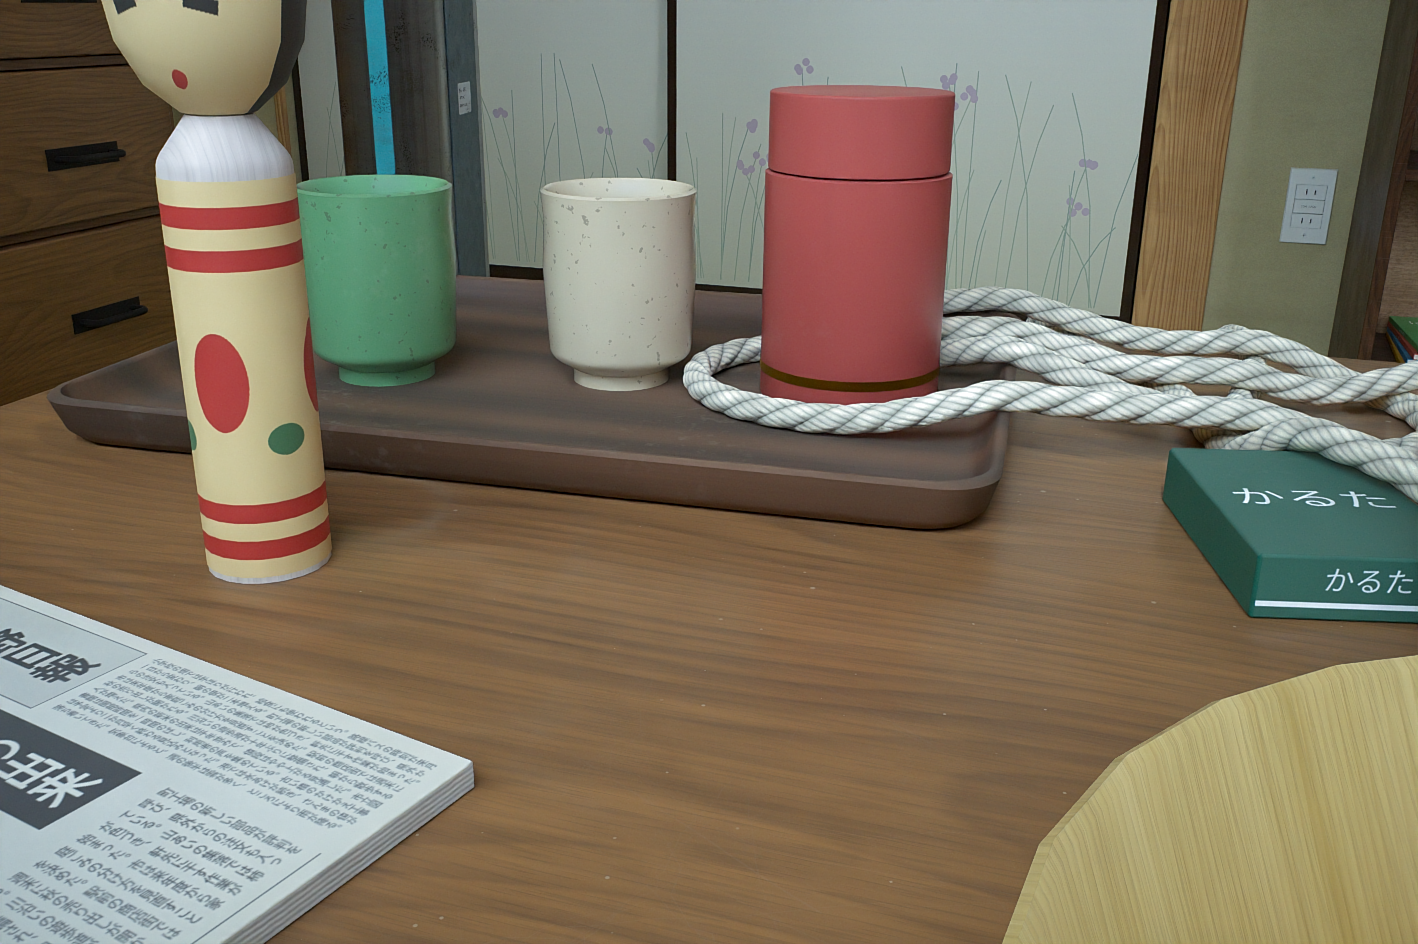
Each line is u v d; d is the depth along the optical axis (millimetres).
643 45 2407
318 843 252
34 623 339
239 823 258
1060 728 308
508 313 688
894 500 413
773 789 283
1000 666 336
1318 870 200
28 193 1562
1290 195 2097
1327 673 209
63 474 465
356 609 364
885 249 494
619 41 2420
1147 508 443
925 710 315
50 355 1623
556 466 440
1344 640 352
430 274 541
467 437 446
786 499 423
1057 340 559
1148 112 2139
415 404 532
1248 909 191
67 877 242
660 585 381
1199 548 407
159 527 419
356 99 1304
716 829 269
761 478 421
